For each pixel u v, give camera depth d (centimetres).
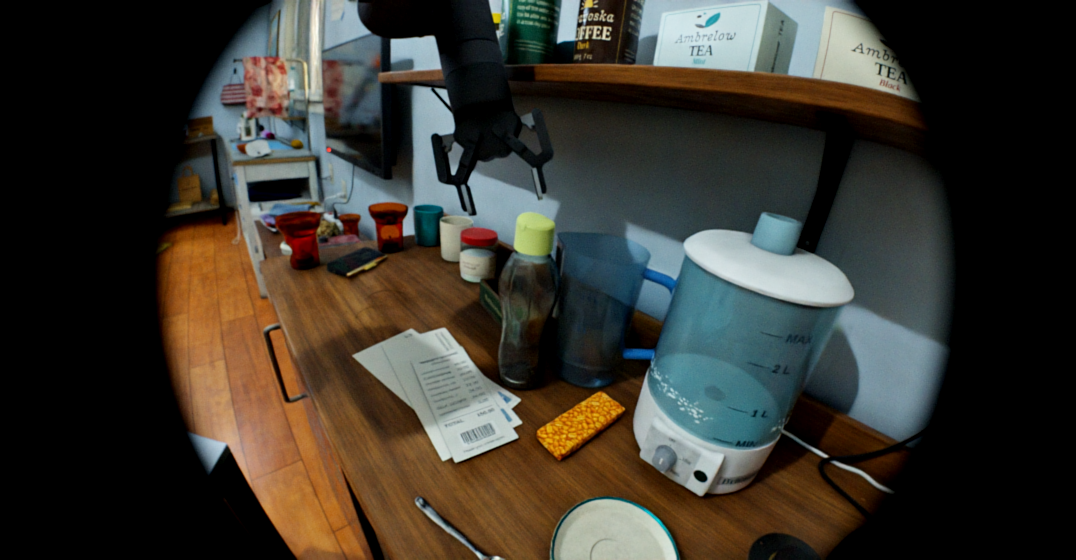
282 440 121.6
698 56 35.2
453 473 35.7
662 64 39.4
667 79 30.3
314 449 121.5
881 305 38.5
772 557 27.1
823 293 26.6
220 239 276.4
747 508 35.1
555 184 72.2
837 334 42.7
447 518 31.2
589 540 30.6
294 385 148.0
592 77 35.6
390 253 85.3
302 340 51.2
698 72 28.3
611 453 40.7
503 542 29.9
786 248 31.0
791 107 26.6
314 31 206.7
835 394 44.0
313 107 192.2
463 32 36.8
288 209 157.9
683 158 52.7
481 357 53.9
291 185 236.0
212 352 154.7
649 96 40.0
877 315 39.0
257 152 182.5
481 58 37.6
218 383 138.3
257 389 141.2
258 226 153.3
